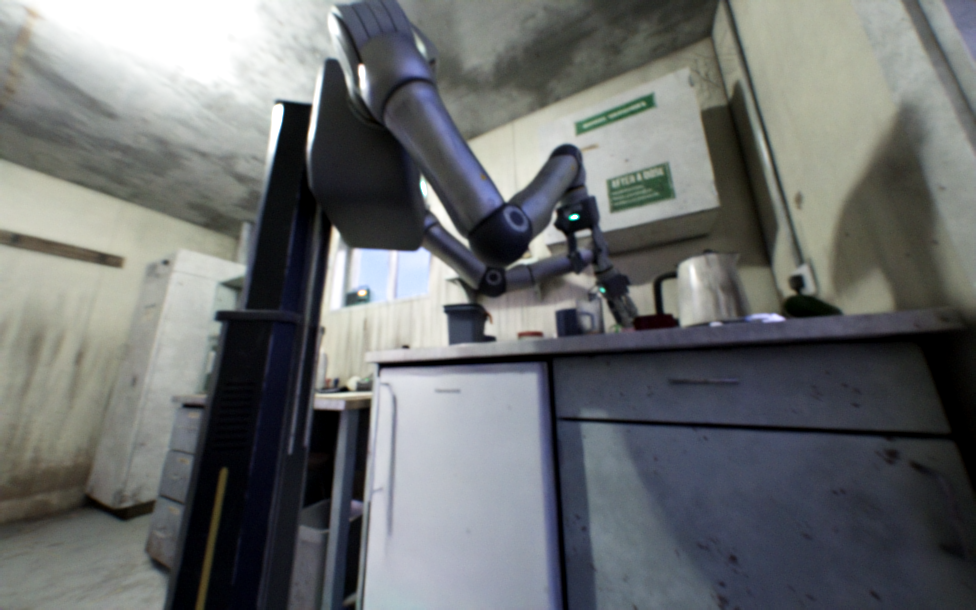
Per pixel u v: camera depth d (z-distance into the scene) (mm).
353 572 1045
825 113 674
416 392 876
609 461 661
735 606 527
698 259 763
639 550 605
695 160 992
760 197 1036
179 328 2083
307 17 1186
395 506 829
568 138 1232
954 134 412
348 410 949
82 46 1275
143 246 2410
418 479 813
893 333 456
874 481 484
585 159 1177
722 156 1164
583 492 672
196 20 1190
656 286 873
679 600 562
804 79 729
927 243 487
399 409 892
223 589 375
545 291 1385
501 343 752
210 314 2245
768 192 976
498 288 802
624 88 1413
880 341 513
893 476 477
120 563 1353
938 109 427
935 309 440
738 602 526
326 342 2038
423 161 412
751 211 1084
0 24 1192
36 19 1178
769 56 865
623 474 644
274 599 436
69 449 1991
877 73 534
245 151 1870
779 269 972
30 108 1554
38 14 1162
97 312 2163
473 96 1533
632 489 631
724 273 728
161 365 1983
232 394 426
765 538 527
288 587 478
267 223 505
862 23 530
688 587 560
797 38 734
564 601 678
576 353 735
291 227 511
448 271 1675
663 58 1355
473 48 1309
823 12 640
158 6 1143
